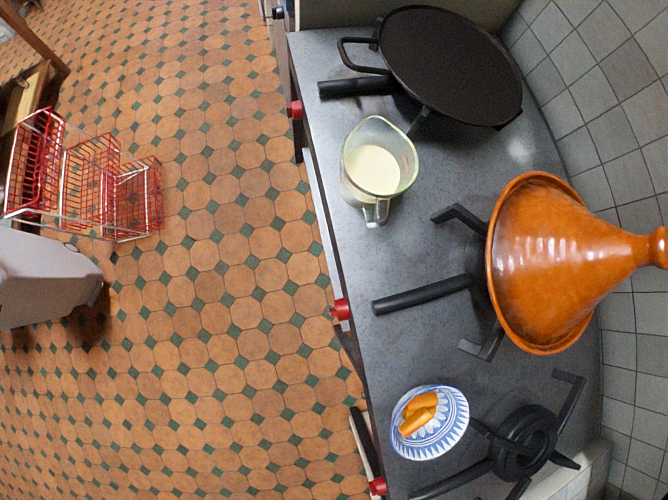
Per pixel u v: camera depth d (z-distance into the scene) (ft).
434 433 1.112
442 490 1.027
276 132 4.001
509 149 1.595
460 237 1.444
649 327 0.941
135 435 2.921
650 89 0.771
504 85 1.356
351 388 3.320
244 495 2.841
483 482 1.122
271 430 3.130
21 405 2.706
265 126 4.013
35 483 2.290
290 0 1.562
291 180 3.859
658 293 0.896
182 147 3.880
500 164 1.563
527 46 1.610
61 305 2.441
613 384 1.169
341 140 1.519
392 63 1.315
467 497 1.097
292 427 3.157
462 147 1.565
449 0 1.521
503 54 1.422
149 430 2.969
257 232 3.685
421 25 1.409
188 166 3.822
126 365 3.163
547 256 0.820
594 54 1.068
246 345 3.370
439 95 1.290
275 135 3.990
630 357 1.062
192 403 3.135
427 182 1.499
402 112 1.586
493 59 1.400
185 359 3.267
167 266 3.513
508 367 1.299
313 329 3.466
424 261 1.406
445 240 1.436
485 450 1.179
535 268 0.849
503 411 1.238
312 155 1.671
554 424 1.018
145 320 3.332
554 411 1.233
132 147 3.842
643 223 1.009
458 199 1.490
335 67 1.631
